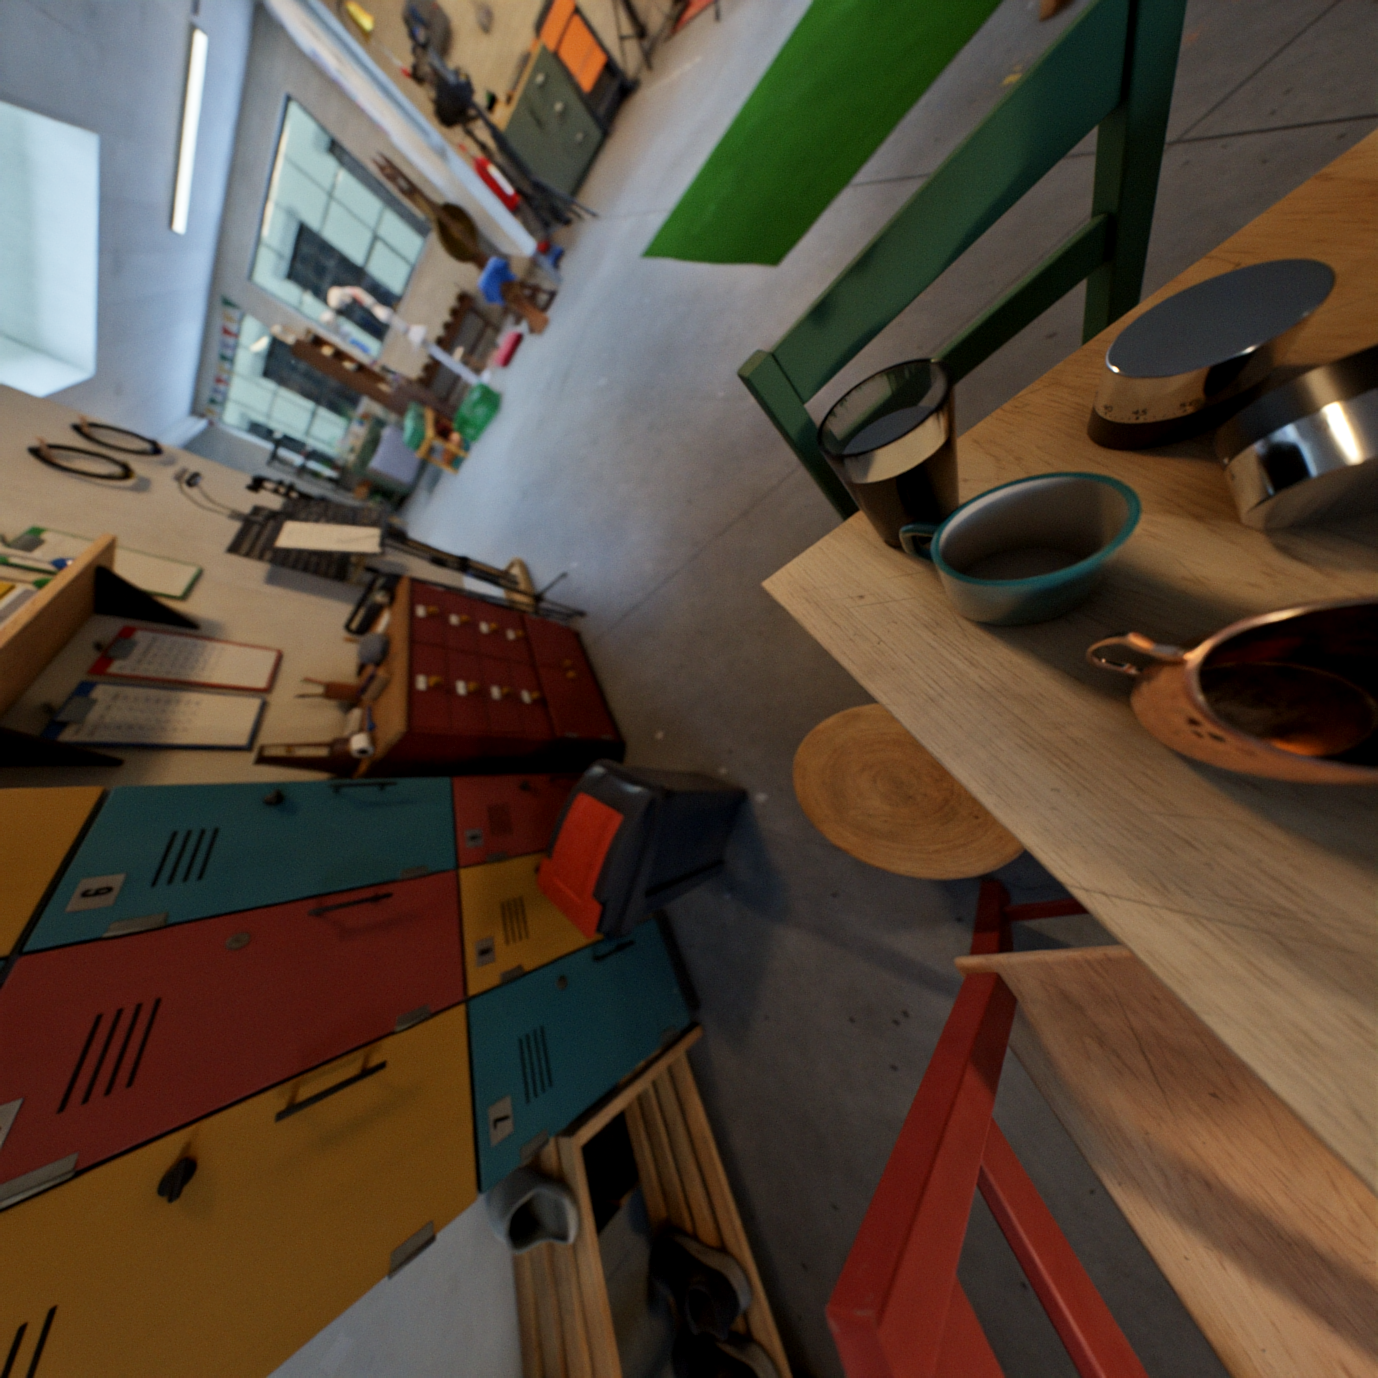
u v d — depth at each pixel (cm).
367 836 83.3
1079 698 23.8
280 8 283.2
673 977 104.9
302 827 77.4
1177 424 22.6
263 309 472.9
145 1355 39.2
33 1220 40.3
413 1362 62.8
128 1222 42.9
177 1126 49.2
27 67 183.5
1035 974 40.4
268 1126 52.3
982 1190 25.6
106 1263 40.9
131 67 237.6
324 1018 61.9
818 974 90.8
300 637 141.7
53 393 277.8
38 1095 44.6
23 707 86.6
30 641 82.4
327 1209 50.7
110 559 104.0
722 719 127.0
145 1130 47.0
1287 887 17.8
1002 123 29.2
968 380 103.7
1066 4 113.3
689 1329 78.7
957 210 32.6
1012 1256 63.0
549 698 140.0
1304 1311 28.0
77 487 129.1
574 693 152.4
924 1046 76.0
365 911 74.3
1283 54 79.4
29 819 57.6
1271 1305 28.8
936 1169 23.0
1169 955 19.3
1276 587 20.1
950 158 30.2
